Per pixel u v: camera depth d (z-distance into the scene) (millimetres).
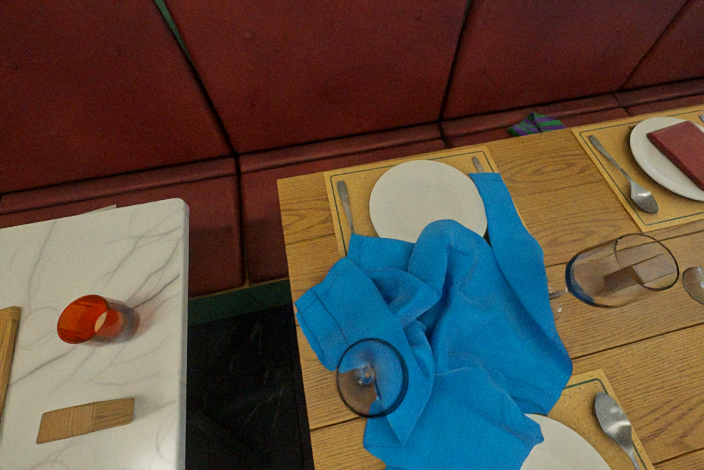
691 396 433
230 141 964
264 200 890
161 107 762
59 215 858
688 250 534
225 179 920
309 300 469
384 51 774
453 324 431
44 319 466
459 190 561
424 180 574
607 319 479
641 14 853
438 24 748
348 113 904
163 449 397
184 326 473
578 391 430
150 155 869
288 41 703
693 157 588
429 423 405
